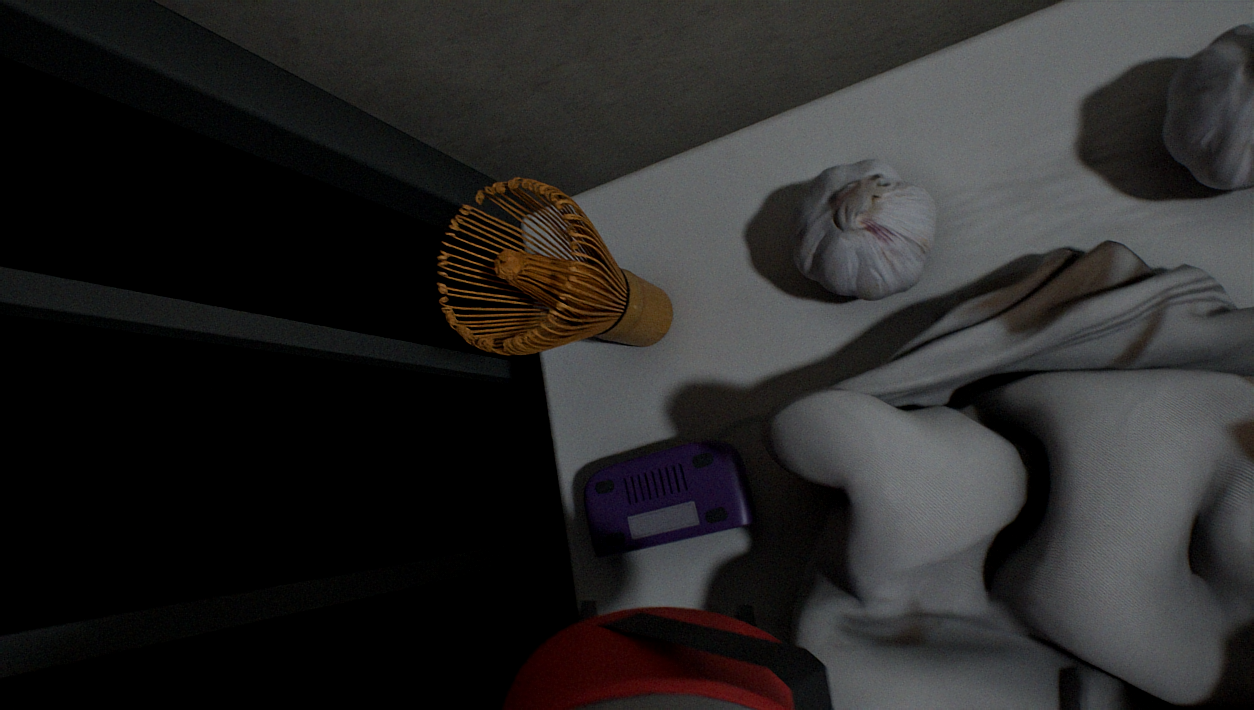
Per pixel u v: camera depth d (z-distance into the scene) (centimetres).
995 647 22.5
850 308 28.5
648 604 30.7
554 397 34.2
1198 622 19.2
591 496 30.5
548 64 39.1
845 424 20.1
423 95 39.8
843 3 38.3
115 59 26.9
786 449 21.4
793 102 47.3
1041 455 22.1
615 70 40.7
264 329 30.2
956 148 27.4
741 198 31.1
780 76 44.1
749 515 27.5
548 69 39.5
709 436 30.4
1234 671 18.7
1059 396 20.5
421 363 38.1
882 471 19.3
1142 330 22.0
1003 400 22.0
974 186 26.9
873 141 28.9
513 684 16.3
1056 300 23.3
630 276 29.1
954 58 27.8
